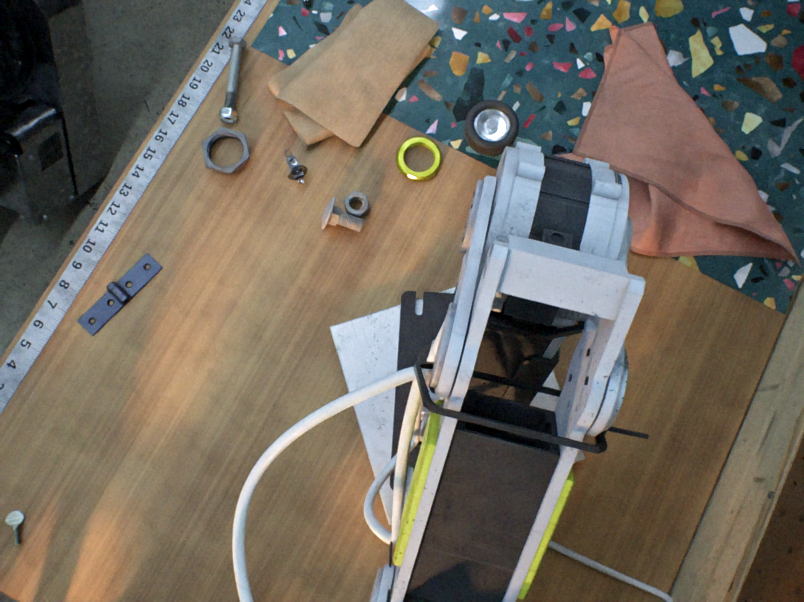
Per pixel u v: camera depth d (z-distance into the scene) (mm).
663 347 713
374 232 737
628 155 734
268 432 694
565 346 713
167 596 662
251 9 789
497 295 336
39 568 666
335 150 755
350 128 742
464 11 790
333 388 703
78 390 701
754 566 515
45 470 685
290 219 739
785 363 680
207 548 671
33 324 713
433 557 337
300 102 735
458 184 748
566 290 267
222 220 738
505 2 793
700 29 787
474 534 327
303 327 715
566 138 759
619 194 311
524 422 335
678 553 672
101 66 1755
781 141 760
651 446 693
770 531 518
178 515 677
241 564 377
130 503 679
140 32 1775
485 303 271
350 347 696
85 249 730
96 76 1749
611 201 312
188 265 728
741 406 702
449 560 336
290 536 673
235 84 756
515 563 331
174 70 1754
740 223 716
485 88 771
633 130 740
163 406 698
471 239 320
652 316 720
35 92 1442
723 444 694
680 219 739
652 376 707
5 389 699
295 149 755
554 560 670
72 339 711
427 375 400
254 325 716
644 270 730
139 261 726
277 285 724
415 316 692
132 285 721
